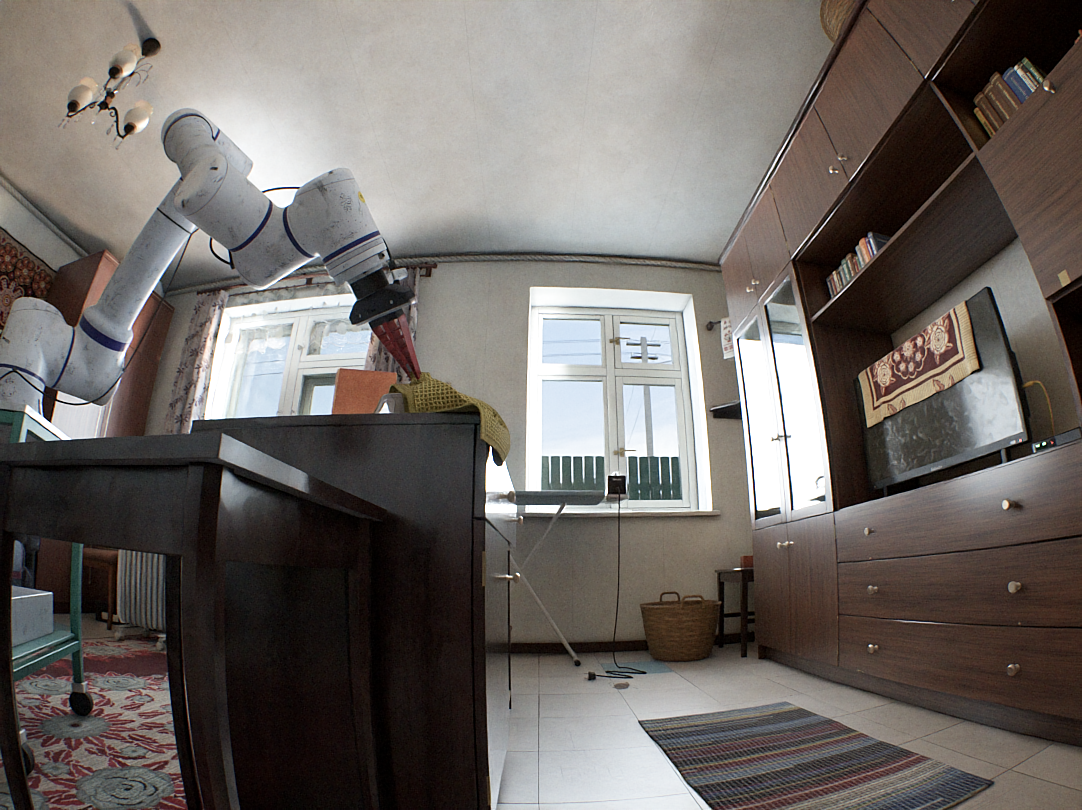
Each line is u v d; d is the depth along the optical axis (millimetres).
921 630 1045
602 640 2632
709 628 2242
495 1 1294
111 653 1295
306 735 602
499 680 858
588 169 2322
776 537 1986
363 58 1481
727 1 1247
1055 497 646
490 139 2080
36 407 612
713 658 2246
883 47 891
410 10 1283
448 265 3065
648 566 2735
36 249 1647
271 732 597
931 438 1203
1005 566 777
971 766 625
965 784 562
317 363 3033
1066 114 421
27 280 1631
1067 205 509
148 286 810
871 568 1307
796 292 1748
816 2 1154
